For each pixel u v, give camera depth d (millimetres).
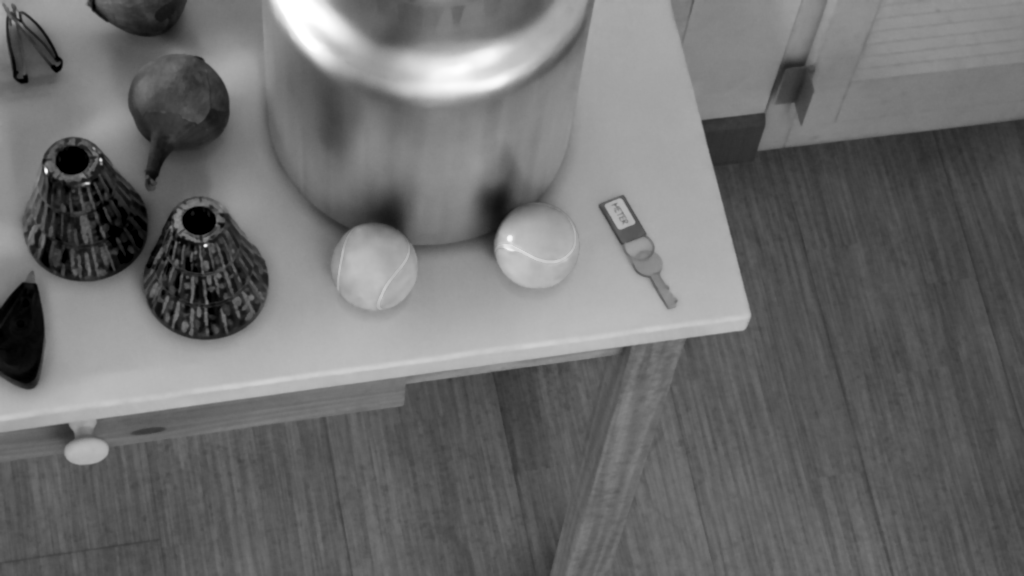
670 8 1706
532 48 1433
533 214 1554
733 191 2513
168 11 1605
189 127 1565
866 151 2551
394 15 1381
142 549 2282
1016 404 2451
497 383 2394
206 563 2284
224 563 2286
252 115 1632
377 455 2348
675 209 1640
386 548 2311
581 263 1615
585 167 1645
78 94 1623
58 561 2268
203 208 1497
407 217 1563
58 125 1612
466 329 1585
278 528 2306
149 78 1556
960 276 2504
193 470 2320
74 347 1548
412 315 1585
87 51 1637
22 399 1530
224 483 2318
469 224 1584
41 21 1642
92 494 2298
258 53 1652
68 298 1562
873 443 2415
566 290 1605
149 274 1551
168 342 1557
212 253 1492
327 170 1541
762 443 2401
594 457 1921
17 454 1638
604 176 1644
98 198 1509
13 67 1605
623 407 1798
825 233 2505
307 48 1427
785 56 2353
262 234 1596
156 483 2310
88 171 1495
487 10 1384
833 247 2500
